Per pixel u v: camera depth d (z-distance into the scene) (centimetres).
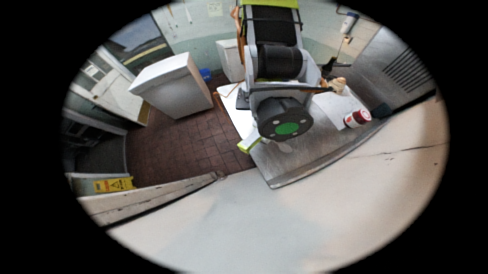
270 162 28.9
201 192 38.9
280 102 9.2
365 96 46.8
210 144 119.3
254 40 6.7
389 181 5.4
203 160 111.7
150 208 15.6
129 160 104.2
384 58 18.9
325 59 91.0
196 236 6.5
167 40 63.7
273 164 28.6
